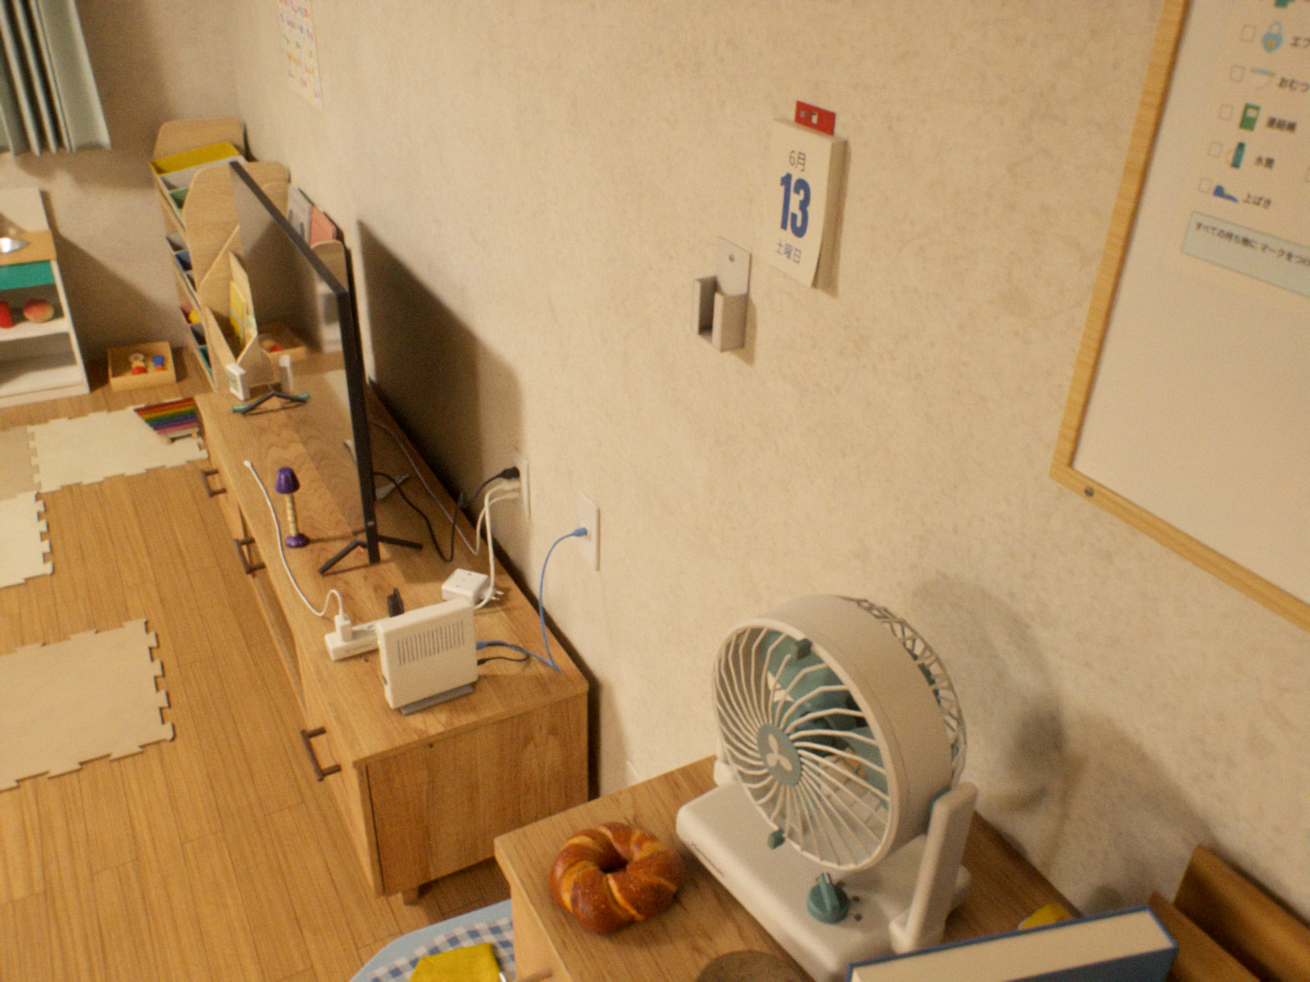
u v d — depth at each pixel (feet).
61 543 9.479
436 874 6.188
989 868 3.247
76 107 10.990
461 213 6.466
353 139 8.247
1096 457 2.670
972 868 3.245
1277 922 2.449
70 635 8.375
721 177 3.912
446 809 5.987
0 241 11.445
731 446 4.282
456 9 5.801
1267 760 2.473
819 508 3.838
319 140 9.225
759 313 3.894
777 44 3.455
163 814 6.926
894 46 3.002
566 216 5.161
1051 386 2.783
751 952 2.791
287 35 9.364
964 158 2.869
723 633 4.704
